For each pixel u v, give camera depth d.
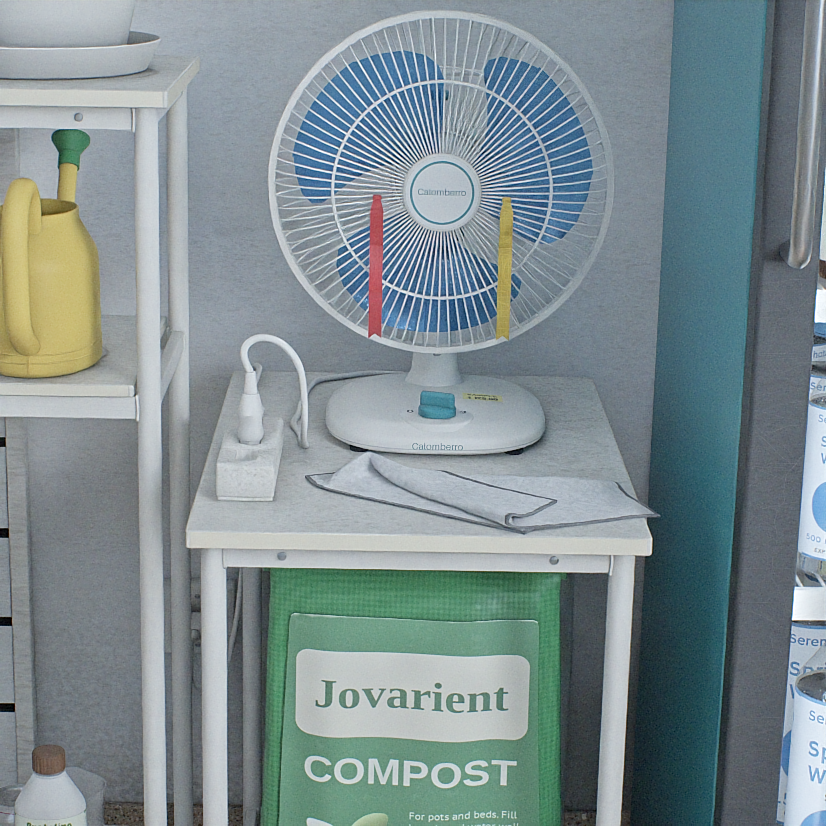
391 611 1.933
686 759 2.020
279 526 1.788
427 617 1.932
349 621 1.934
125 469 2.403
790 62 1.633
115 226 2.327
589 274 2.346
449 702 1.939
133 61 1.942
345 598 1.936
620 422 2.393
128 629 2.456
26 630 2.430
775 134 1.648
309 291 2.044
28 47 1.907
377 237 1.983
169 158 2.146
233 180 2.314
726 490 1.816
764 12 1.672
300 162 2.309
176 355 2.127
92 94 1.839
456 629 1.929
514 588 1.938
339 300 2.352
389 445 1.988
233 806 2.510
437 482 1.892
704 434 1.946
